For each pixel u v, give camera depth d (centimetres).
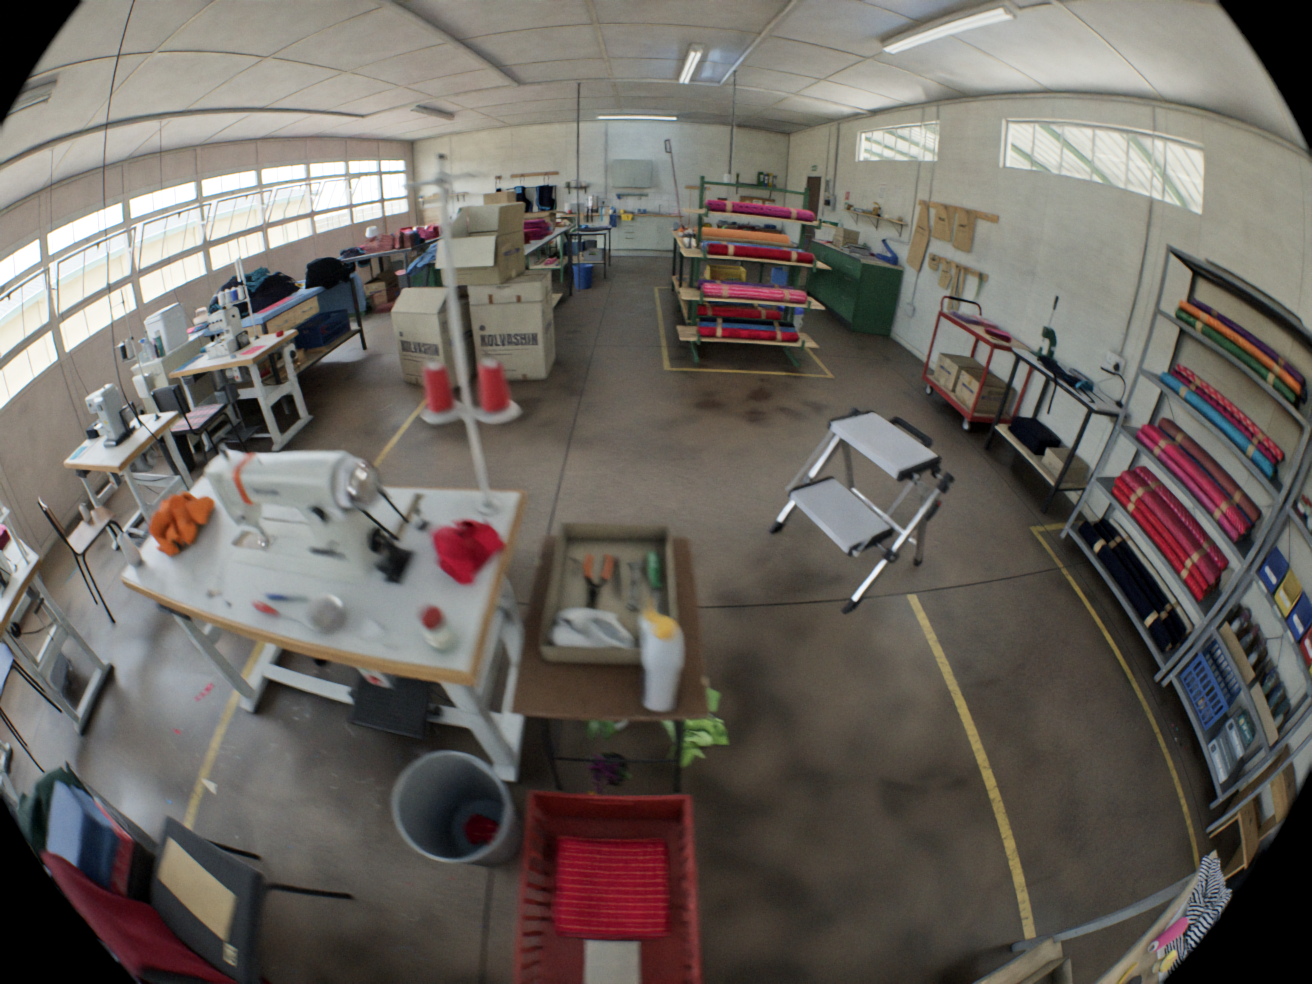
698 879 91.0
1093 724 105.3
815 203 718.9
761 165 837.0
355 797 98.5
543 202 853.0
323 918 58.7
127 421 132.4
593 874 86.4
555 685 84.5
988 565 191.8
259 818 78.5
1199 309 98.9
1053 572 182.5
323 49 183.1
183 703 100.6
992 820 89.3
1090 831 67.5
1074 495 232.9
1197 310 92.1
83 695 68.7
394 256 806.2
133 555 71.8
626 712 80.3
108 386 117.6
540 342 337.8
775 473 257.5
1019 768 102.4
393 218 771.6
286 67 183.9
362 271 696.3
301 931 51.0
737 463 265.0
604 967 65.8
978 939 53.7
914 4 142.6
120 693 85.4
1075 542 200.5
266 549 90.1
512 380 354.6
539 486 241.5
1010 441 260.9
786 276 607.9
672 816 104.6
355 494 77.6
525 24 243.3
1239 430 79.5
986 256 316.5
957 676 141.9
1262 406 66.2
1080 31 75.3
